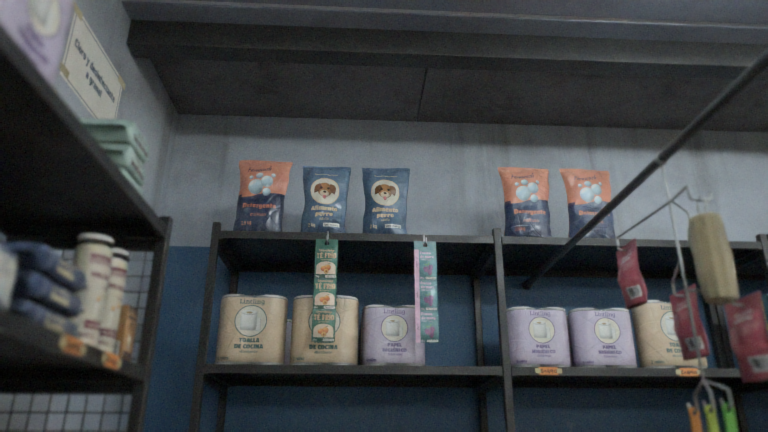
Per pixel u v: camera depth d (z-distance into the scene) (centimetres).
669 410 223.3
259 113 256.6
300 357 185.1
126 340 116.1
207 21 201.8
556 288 238.3
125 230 129.8
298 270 232.4
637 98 245.6
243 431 211.8
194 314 226.0
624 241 202.6
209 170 248.3
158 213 234.3
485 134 262.5
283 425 213.4
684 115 258.0
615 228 249.5
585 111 255.0
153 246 129.4
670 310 198.0
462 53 203.4
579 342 193.7
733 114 257.2
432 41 204.5
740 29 205.4
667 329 195.2
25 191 111.9
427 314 185.8
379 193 207.7
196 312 226.3
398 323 190.9
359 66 225.3
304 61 206.0
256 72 228.9
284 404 216.0
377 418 216.1
